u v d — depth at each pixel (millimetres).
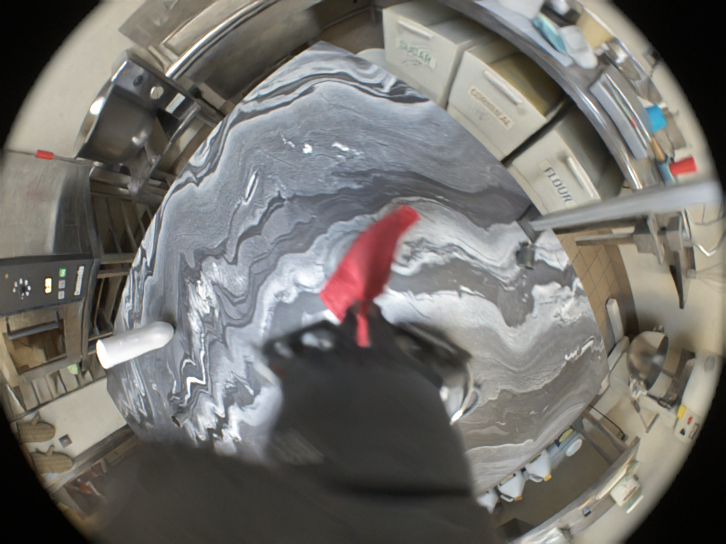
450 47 423
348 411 54
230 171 457
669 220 131
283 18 378
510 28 201
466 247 414
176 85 555
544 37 183
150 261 509
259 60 561
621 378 710
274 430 55
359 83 407
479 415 434
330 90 416
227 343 489
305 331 143
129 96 358
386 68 994
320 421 52
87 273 438
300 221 446
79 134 302
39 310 207
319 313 456
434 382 101
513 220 396
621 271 871
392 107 405
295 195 443
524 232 393
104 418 696
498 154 719
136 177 713
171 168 1135
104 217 848
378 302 441
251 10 276
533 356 409
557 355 400
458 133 394
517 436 425
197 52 308
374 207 428
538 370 409
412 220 269
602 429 482
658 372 370
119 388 621
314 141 430
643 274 643
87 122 315
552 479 735
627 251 746
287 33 503
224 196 462
